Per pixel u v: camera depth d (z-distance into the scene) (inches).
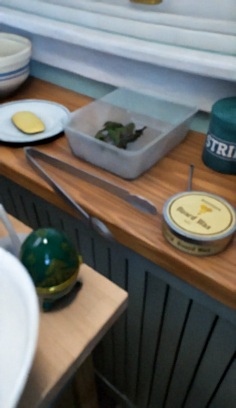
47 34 29.52
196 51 23.17
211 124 21.29
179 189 20.95
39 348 14.40
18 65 29.17
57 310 15.73
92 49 28.56
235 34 21.94
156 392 33.03
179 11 24.27
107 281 16.93
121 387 40.40
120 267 23.18
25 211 28.87
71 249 14.00
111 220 18.82
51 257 13.20
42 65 34.80
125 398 41.67
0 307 10.94
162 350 26.54
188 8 23.78
